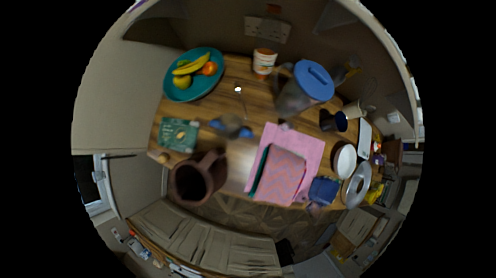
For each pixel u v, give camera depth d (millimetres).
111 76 85
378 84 155
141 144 328
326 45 192
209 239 819
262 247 874
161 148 370
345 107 351
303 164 328
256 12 163
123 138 218
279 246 1099
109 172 307
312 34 180
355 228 678
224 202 1242
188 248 573
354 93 311
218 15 183
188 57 337
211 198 1244
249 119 374
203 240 770
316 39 191
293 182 316
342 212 1216
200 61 296
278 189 316
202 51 330
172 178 191
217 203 1241
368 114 354
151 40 161
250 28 222
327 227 1202
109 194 252
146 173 823
